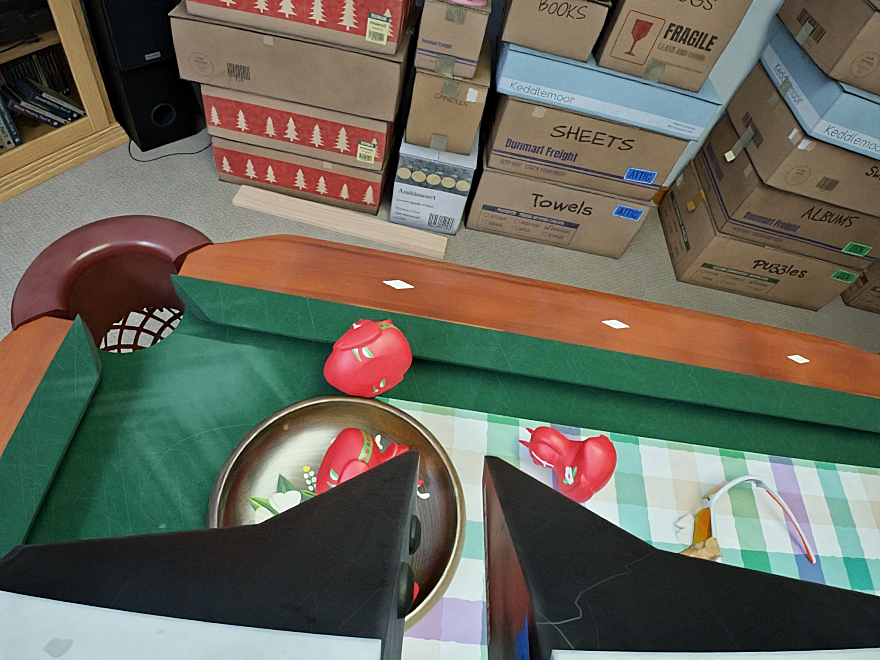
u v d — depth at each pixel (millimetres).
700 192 1837
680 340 656
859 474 638
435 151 1602
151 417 516
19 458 430
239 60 1381
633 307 673
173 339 571
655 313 675
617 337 639
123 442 497
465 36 1326
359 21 1276
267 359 579
